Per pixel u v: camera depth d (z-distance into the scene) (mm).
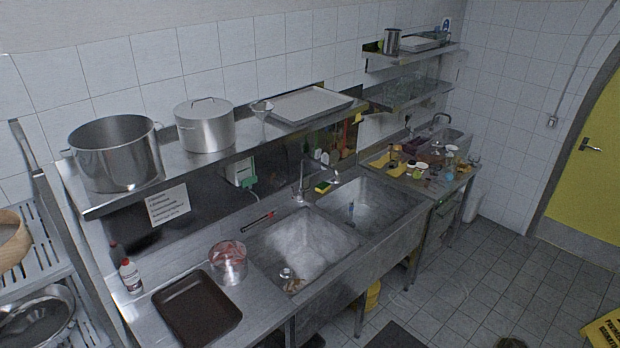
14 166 1237
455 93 3392
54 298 1350
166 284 1789
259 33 1727
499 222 3541
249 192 2120
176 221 1843
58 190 1382
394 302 2755
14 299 944
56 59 1194
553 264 3063
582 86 2593
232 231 2115
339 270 1856
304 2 1831
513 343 2430
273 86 1922
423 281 2931
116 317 1833
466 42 3127
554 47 2630
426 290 2853
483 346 2423
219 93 1712
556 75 2688
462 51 3033
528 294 2793
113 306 1793
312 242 2431
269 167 2149
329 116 1797
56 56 1190
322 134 2367
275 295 1731
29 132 1227
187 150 1486
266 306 1676
